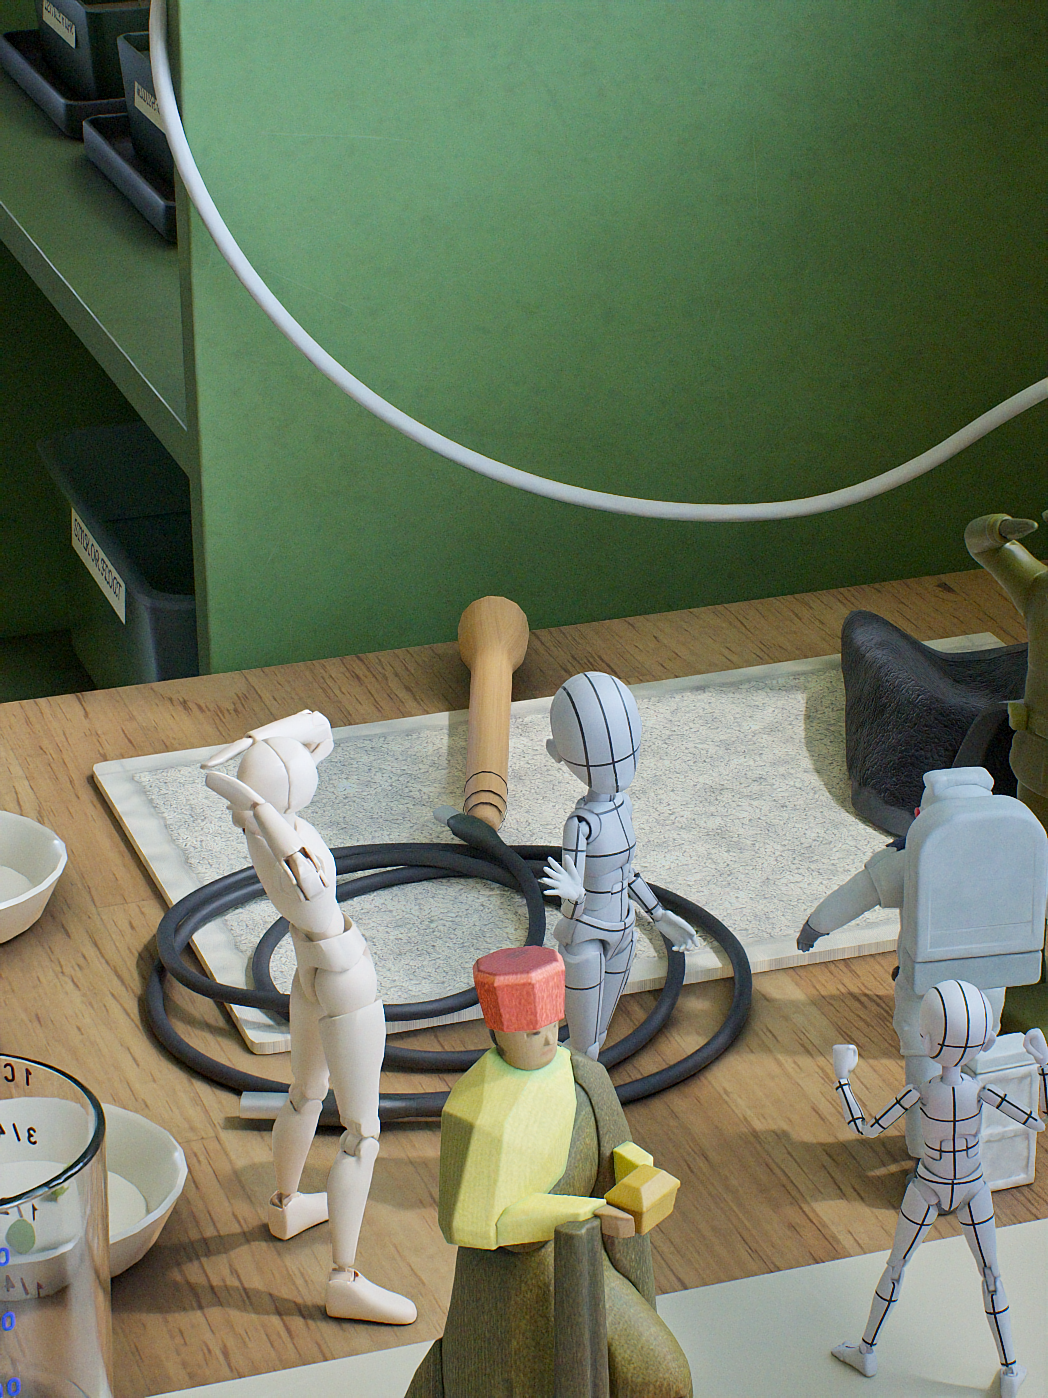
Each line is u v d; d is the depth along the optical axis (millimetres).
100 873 1021
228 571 1207
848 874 1006
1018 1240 827
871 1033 926
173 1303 809
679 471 1250
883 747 1042
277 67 1147
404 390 1204
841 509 1277
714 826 1037
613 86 1188
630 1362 703
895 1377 775
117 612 1728
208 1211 847
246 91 1147
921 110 1229
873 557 1289
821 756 1083
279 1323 801
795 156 1219
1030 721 898
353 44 1153
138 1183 849
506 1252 694
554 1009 683
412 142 1172
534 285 1205
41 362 1874
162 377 1261
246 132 1152
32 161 1554
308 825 771
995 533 886
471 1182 681
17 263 1850
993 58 1230
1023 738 902
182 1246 832
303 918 768
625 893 824
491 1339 701
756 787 1063
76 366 1881
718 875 1007
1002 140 1243
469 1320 704
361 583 1225
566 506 1240
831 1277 813
